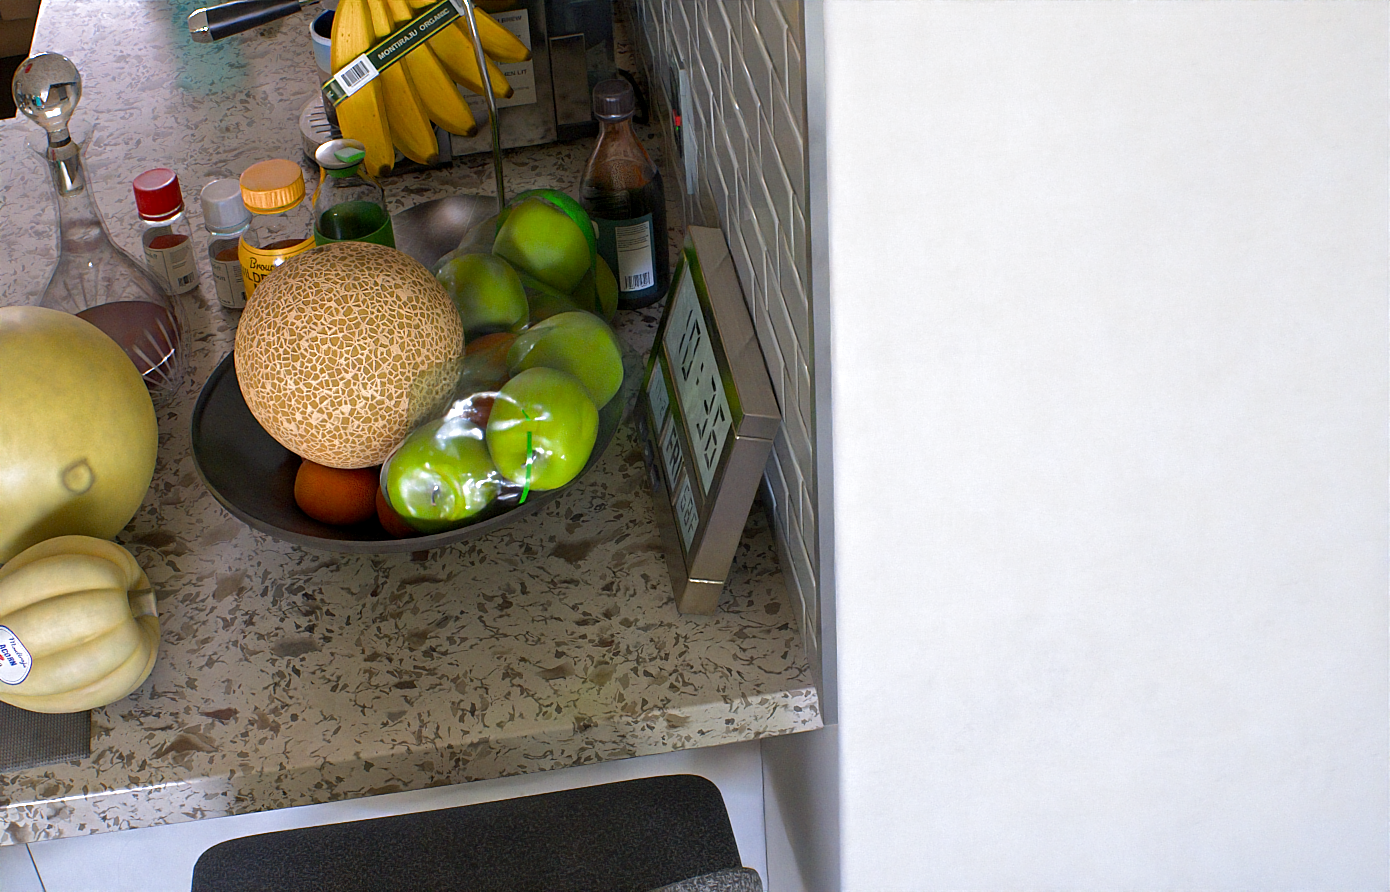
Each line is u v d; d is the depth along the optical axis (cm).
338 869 166.7
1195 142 118.3
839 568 133.5
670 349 160.1
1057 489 132.3
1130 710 145.7
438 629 151.1
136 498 153.3
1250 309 126.2
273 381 146.5
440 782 144.5
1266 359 128.8
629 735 144.7
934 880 153.1
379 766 142.7
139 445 151.8
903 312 122.2
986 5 111.0
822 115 114.0
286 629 151.8
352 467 151.6
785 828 182.8
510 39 185.6
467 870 166.4
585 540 157.8
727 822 169.6
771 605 151.5
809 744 158.6
